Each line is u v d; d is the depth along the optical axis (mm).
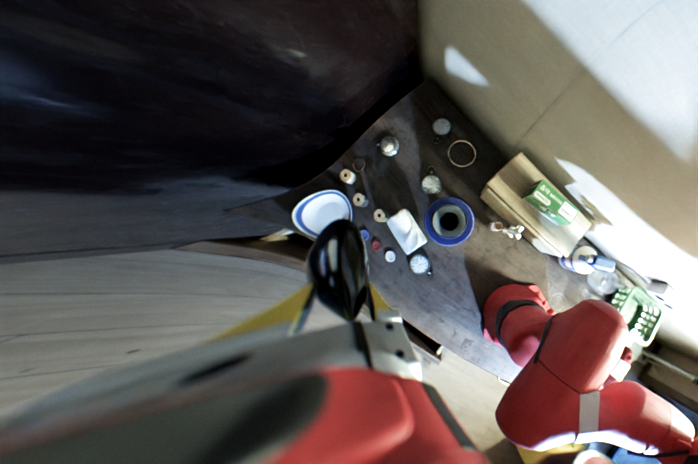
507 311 459
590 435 264
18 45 188
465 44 333
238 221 342
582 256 552
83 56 194
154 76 206
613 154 362
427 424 63
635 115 281
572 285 699
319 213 318
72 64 196
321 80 253
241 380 71
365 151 390
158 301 586
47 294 556
